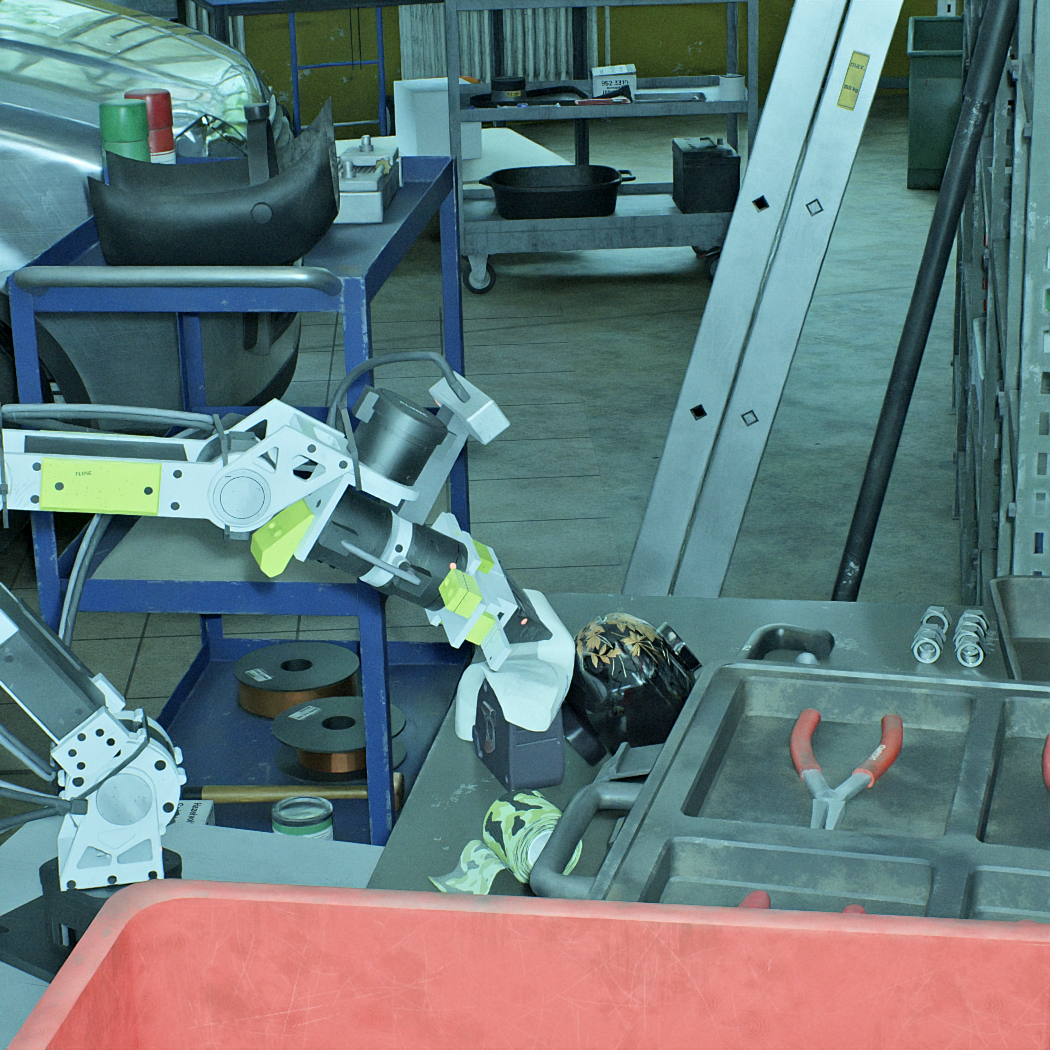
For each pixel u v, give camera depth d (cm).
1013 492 257.4
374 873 174.9
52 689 173.7
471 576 178.3
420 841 179.6
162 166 316.7
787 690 158.5
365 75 977.5
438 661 395.5
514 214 722.7
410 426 173.6
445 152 803.1
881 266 742.9
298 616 473.3
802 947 100.5
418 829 181.5
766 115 293.2
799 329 298.6
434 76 968.2
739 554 500.6
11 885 196.3
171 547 332.2
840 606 222.9
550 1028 103.7
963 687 156.3
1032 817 144.1
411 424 173.6
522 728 184.6
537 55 984.3
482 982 103.5
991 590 209.2
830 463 557.2
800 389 616.1
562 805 184.7
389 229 337.4
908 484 541.1
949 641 214.1
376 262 302.6
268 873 197.1
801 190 292.9
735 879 136.9
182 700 382.7
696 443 308.3
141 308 297.9
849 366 635.5
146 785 177.0
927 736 155.5
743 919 100.9
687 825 138.5
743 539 509.3
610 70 732.3
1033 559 221.0
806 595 477.1
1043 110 207.7
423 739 367.7
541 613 186.7
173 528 339.7
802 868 135.6
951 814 138.9
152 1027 105.3
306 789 346.6
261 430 367.7
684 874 137.7
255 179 298.6
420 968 103.7
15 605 176.5
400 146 820.5
